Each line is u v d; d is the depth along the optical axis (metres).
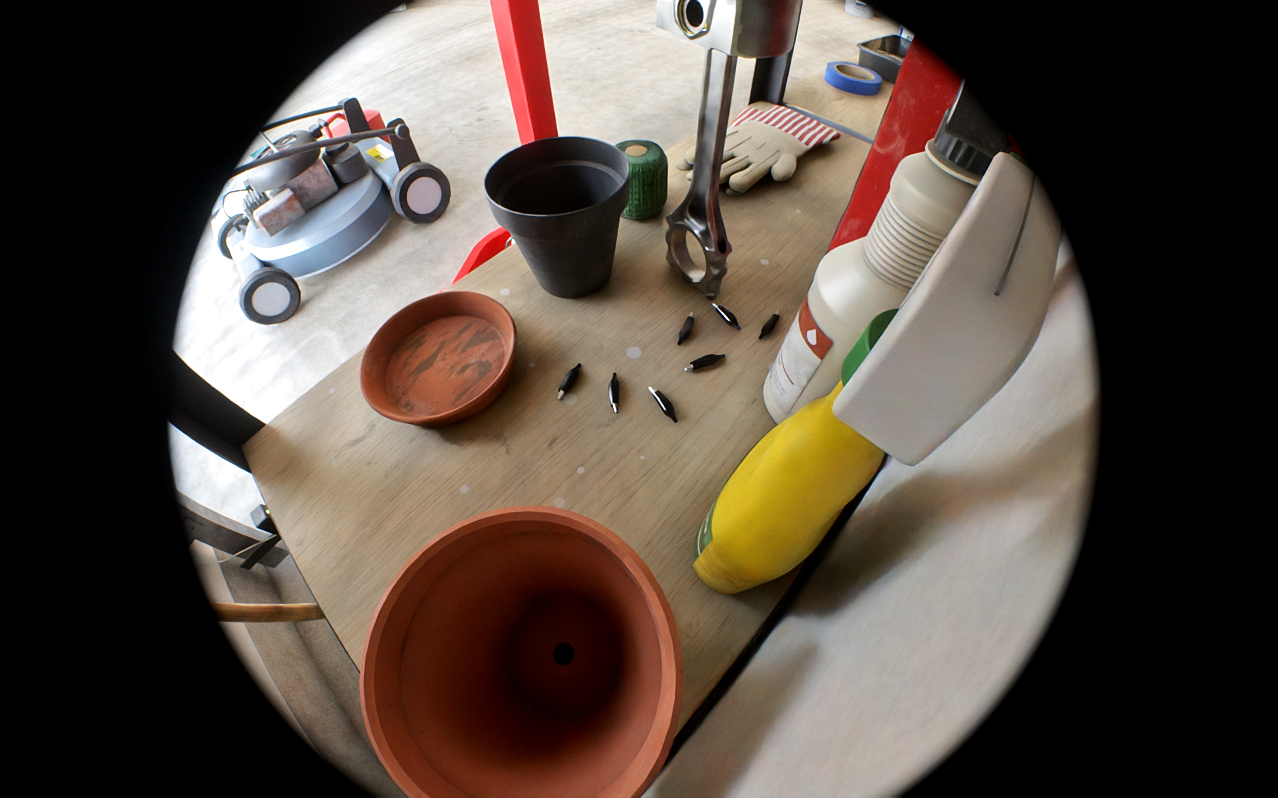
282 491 0.326
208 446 0.293
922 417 0.080
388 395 0.363
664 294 0.426
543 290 0.432
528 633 0.269
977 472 0.161
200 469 0.903
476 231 1.303
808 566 0.324
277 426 0.358
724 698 0.253
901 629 0.132
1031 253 0.070
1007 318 0.065
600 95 1.789
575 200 0.419
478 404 0.340
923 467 0.234
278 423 0.360
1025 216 0.073
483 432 0.351
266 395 1.010
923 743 0.079
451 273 1.208
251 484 0.885
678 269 0.427
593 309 0.418
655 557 0.299
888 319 0.114
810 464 0.153
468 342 0.390
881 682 0.118
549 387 0.373
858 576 0.208
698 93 1.786
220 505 0.856
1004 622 0.086
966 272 0.068
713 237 0.357
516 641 0.266
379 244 1.295
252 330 1.132
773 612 0.280
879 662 0.128
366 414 0.363
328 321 1.132
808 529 0.170
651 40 2.190
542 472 0.333
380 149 1.295
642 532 0.308
